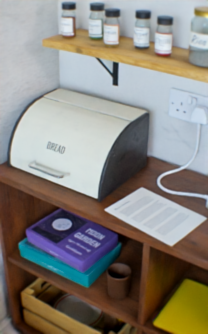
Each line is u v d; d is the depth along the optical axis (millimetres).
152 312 1349
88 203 1261
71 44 1295
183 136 1410
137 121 1309
